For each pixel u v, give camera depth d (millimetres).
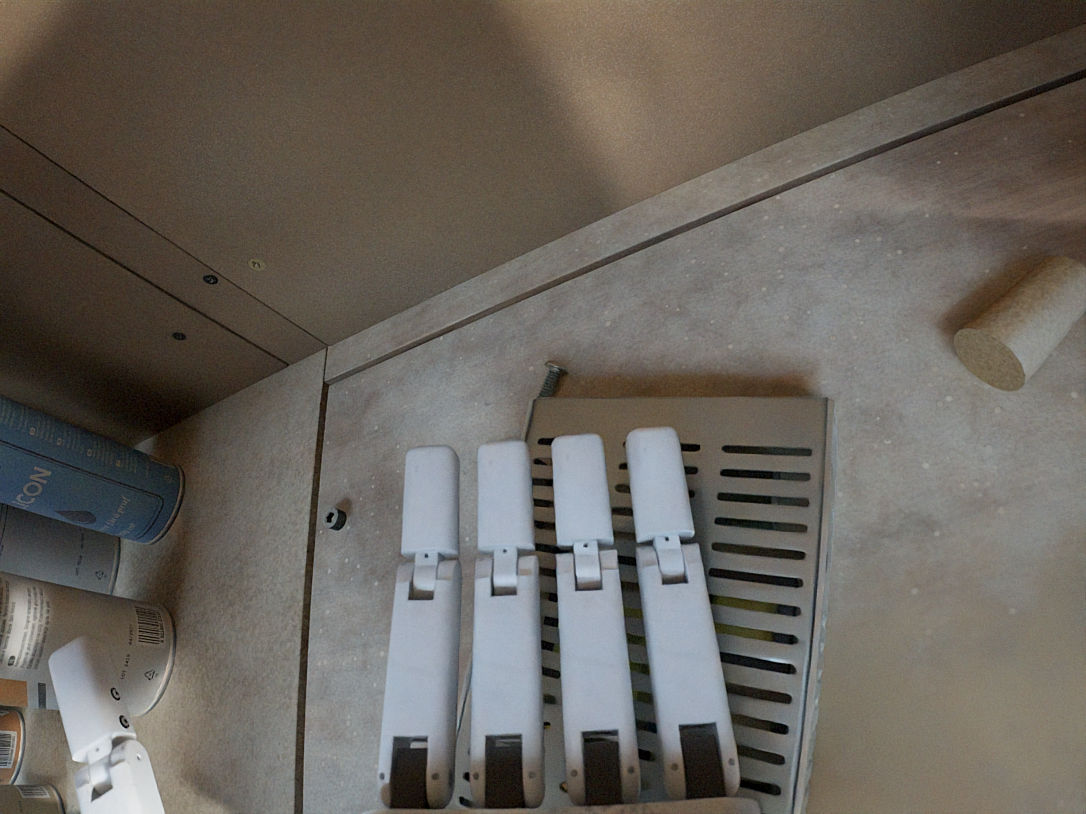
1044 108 185
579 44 193
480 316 284
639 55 198
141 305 280
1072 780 115
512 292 275
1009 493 149
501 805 106
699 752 110
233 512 312
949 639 142
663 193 256
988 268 175
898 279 189
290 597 264
